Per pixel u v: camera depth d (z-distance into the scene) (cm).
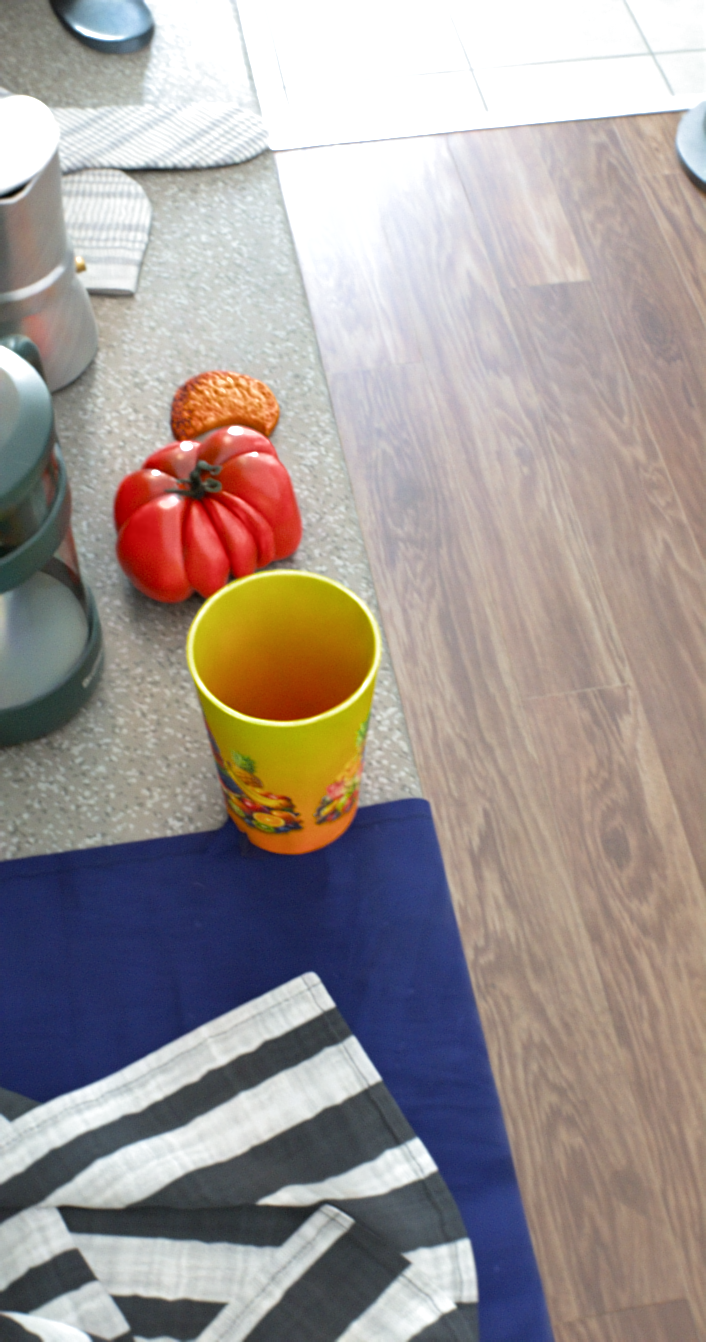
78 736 73.0
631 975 160.4
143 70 103.7
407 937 66.9
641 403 208.0
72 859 69.1
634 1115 151.8
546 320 217.2
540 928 163.4
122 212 94.1
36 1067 63.5
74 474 82.4
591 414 206.7
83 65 104.0
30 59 104.5
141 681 74.8
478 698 180.2
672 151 239.9
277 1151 61.4
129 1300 58.1
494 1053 155.4
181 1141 61.3
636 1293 141.9
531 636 185.4
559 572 191.1
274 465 75.6
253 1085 63.1
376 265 223.6
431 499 197.8
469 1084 63.0
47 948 66.6
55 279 80.5
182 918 67.5
